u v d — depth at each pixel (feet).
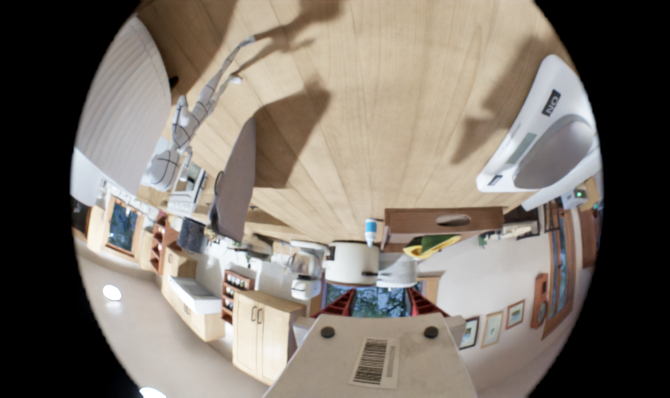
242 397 1.892
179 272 4.245
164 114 0.250
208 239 3.702
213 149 0.605
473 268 3.295
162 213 4.503
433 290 3.386
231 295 4.230
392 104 0.371
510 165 0.355
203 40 0.187
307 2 0.166
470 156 0.473
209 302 3.657
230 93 0.352
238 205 0.509
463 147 0.445
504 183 0.457
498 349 1.854
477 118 0.325
